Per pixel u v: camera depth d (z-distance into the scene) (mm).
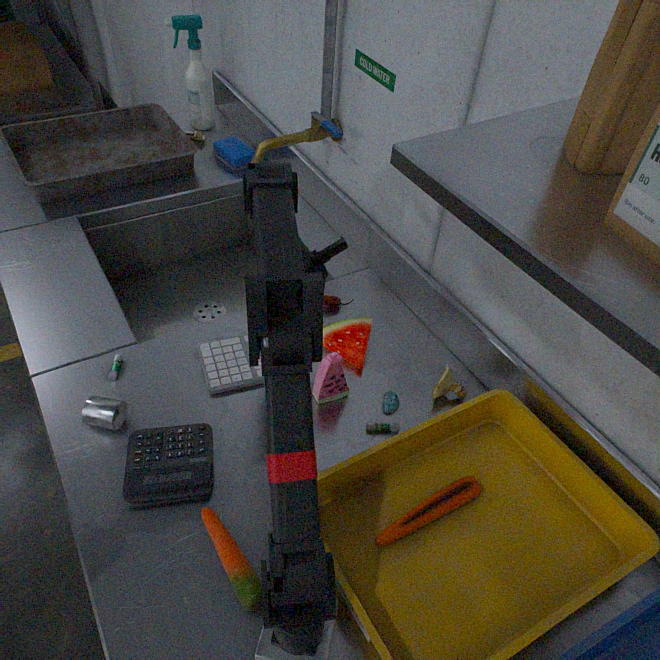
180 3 1822
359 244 1271
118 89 2986
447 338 1091
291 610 675
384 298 1194
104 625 735
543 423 913
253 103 1583
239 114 1638
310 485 657
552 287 480
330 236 1339
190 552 801
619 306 441
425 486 885
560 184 565
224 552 779
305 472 657
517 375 952
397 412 986
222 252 1597
